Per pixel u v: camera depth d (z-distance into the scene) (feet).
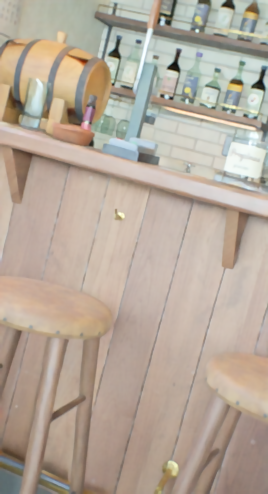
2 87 7.642
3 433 7.001
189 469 4.679
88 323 5.076
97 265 6.563
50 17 11.698
